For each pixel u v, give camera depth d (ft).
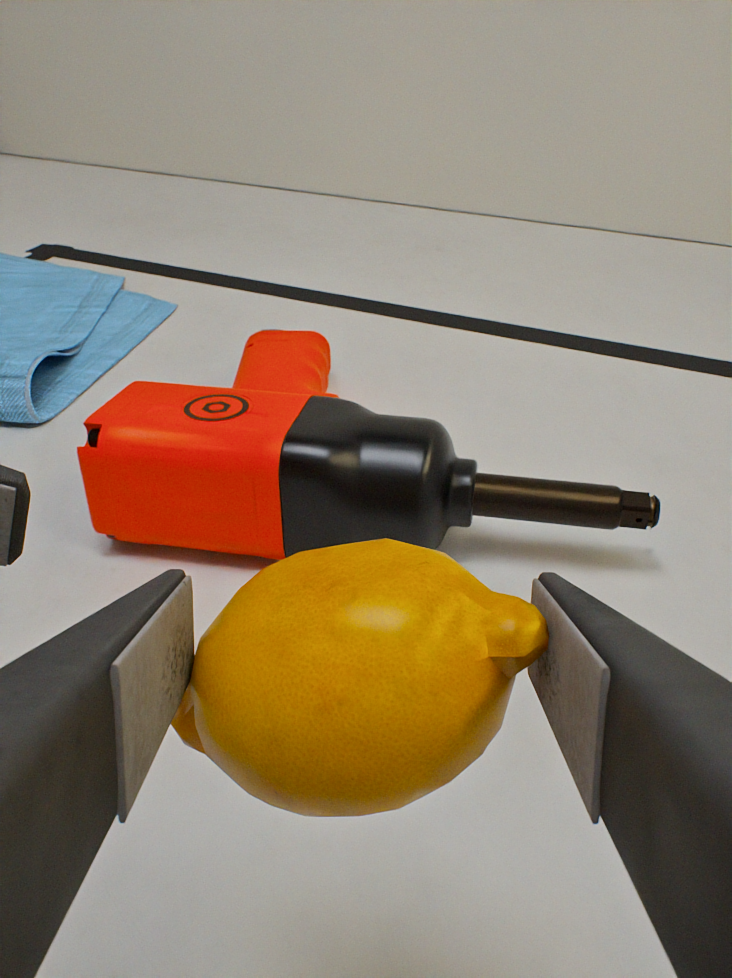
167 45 2.601
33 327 1.821
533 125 2.262
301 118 2.544
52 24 2.738
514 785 0.892
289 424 1.105
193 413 1.134
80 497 1.333
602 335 1.788
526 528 1.251
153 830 0.855
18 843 0.254
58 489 1.352
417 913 0.782
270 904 0.791
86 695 0.322
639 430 1.472
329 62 2.408
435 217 2.454
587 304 1.923
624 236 2.295
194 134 2.740
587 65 2.123
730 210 2.169
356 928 0.771
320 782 0.428
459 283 2.038
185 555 1.212
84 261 2.199
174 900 0.795
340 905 0.789
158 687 0.413
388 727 0.413
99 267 2.163
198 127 2.719
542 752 0.925
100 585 1.161
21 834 0.256
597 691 0.356
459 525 1.134
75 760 0.304
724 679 0.331
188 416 1.125
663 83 2.072
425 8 2.213
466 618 0.436
